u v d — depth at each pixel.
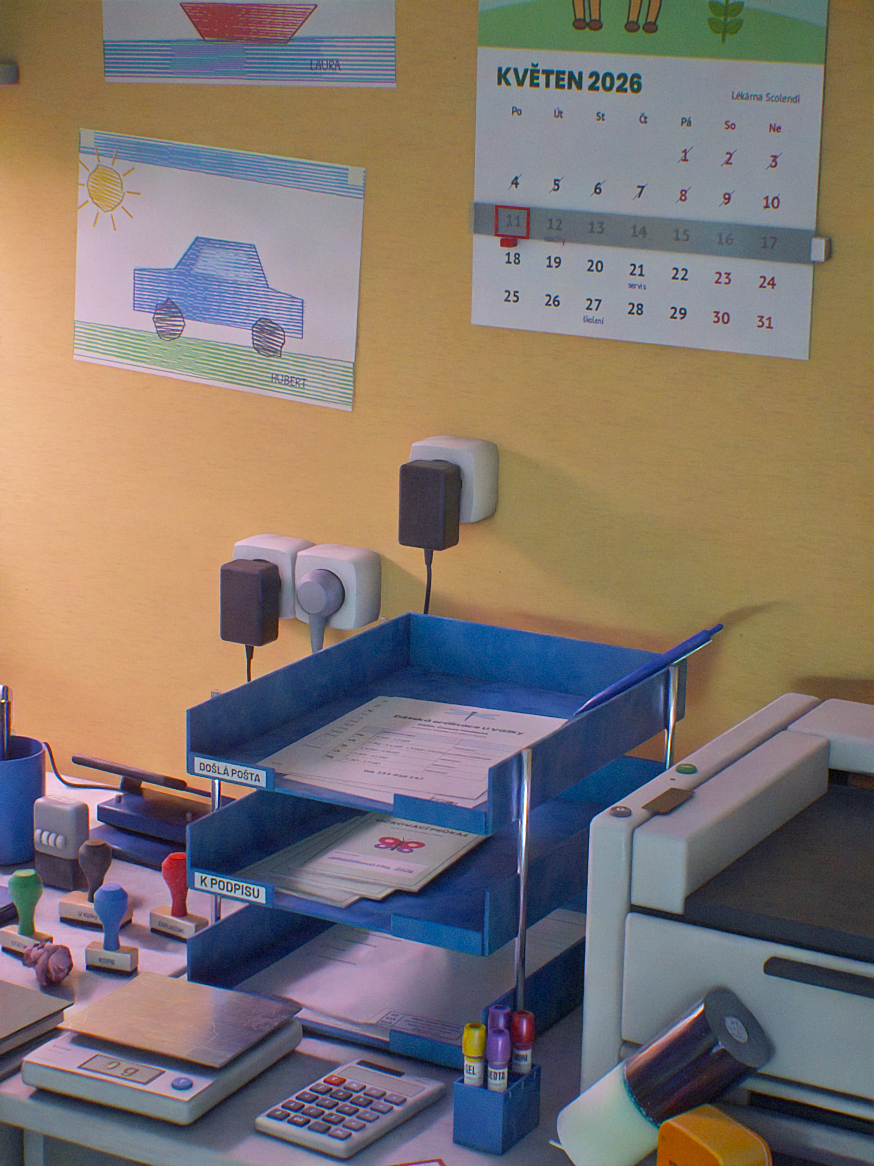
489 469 2.268
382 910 1.982
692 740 2.247
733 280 2.139
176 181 2.381
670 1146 1.708
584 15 2.154
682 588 2.222
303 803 2.158
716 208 2.133
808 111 2.079
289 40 2.295
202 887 2.019
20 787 2.317
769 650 2.195
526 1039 1.838
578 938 2.174
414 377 2.305
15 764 2.310
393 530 2.348
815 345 2.120
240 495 2.419
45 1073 1.886
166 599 2.484
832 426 2.128
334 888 2.013
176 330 2.414
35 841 2.284
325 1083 1.898
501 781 1.890
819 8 2.057
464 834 2.126
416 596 2.350
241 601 2.348
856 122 2.066
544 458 2.260
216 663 2.471
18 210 2.474
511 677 2.233
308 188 2.316
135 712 2.529
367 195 2.290
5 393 2.525
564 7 2.161
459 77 2.224
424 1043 1.949
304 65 2.293
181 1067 1.888
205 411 2.418
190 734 1.999
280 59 2.303
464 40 2.215
